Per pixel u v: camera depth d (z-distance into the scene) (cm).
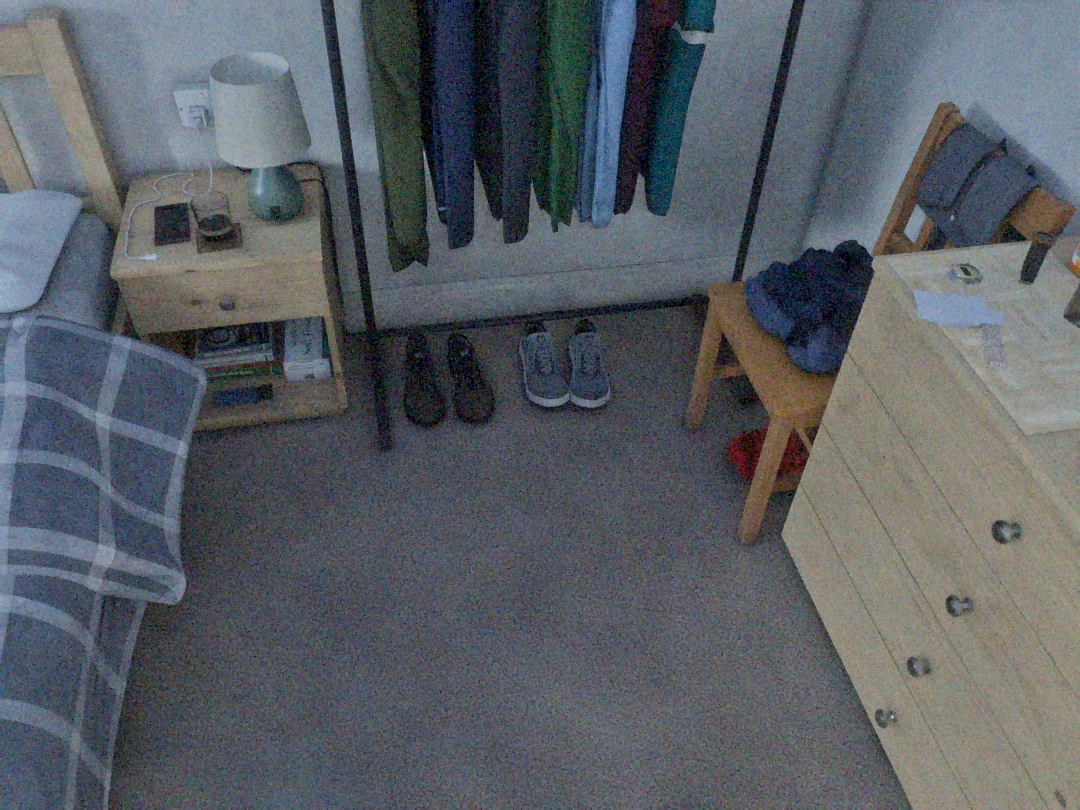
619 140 175.4
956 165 176.4
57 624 133.4
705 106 231.8
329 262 226.5
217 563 201.2
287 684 180.9
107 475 154.9
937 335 136.4
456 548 205.9
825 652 189.3
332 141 218.5
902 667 159.1
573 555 205.4
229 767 168.6
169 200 206.3
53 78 188.0
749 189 252.9
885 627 163.3
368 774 168.4
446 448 227.9
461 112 163.4
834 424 173.3
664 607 196.2
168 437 163.5
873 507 162.4
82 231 203.4
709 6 159.5
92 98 200.2
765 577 202.5
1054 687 120.8
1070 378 130.0
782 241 268.6
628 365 252.3
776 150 245.6
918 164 190.6
